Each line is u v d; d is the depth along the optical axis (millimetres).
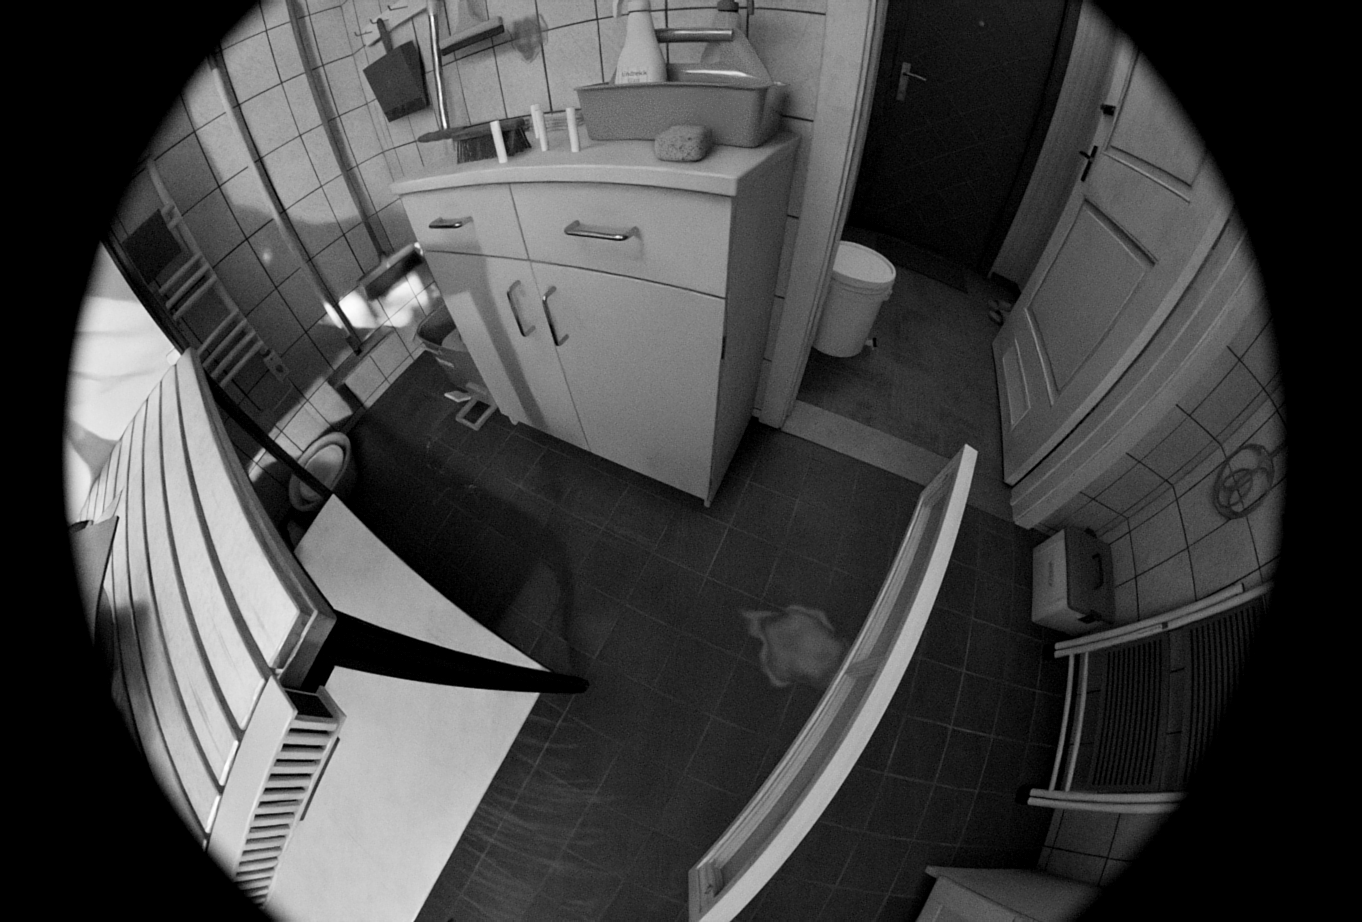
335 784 425
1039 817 454
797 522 1024
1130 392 526
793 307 845
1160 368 425
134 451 212
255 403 824
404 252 1132
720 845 557
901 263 1867
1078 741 462
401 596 686
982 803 535
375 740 503
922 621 609
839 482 1090
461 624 662
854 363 1377
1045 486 847
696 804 638
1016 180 1347
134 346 239
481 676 364
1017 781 541
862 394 1286
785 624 872
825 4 327
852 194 1992
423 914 389
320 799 393
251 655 116
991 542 947
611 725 745
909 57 1166
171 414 245
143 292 222
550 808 623
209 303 558
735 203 401
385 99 655
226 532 157
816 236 684
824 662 810
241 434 794
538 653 838
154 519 155
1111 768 318
